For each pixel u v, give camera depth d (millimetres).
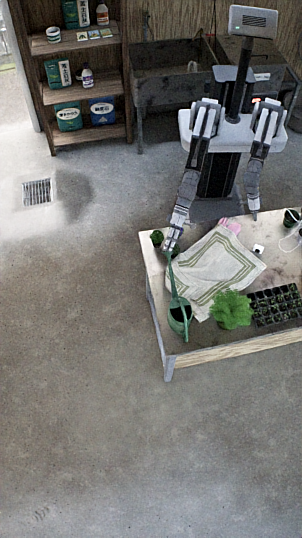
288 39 3243
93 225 3225
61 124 3441
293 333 2632
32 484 2364
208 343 1978
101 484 2376
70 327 2848
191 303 2057
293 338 2617
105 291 2972
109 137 3501
